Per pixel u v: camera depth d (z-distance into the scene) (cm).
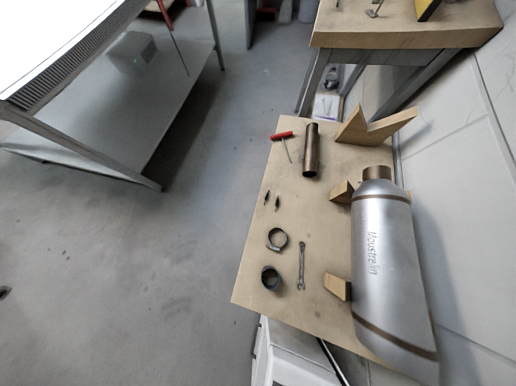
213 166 128.5
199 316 88.4
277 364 43.0
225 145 136.6
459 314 32.1
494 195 31.2
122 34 172.3
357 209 37.4
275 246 43.7
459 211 35.3
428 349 24.5
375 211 33.8
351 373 55.0
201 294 92.4
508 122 32.4
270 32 203.0
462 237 33.8
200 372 79.9
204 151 135.3
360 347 36.2
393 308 26.6
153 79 140.9
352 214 38.9
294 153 58.1
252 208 111.6
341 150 57.3
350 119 49.4
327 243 44.8
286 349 48.5
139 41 140.4
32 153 113.1
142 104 128.7
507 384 26.4
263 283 39.9
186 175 126.5
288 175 54.5
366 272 30.8
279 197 51.4
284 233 46.6
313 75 55.4
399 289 27.3
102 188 126.0
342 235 45.5
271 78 168.7
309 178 53.5
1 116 51.9
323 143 59.1
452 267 34.3
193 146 138.3
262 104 154.2
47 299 97.6
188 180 124.5
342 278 37.5
